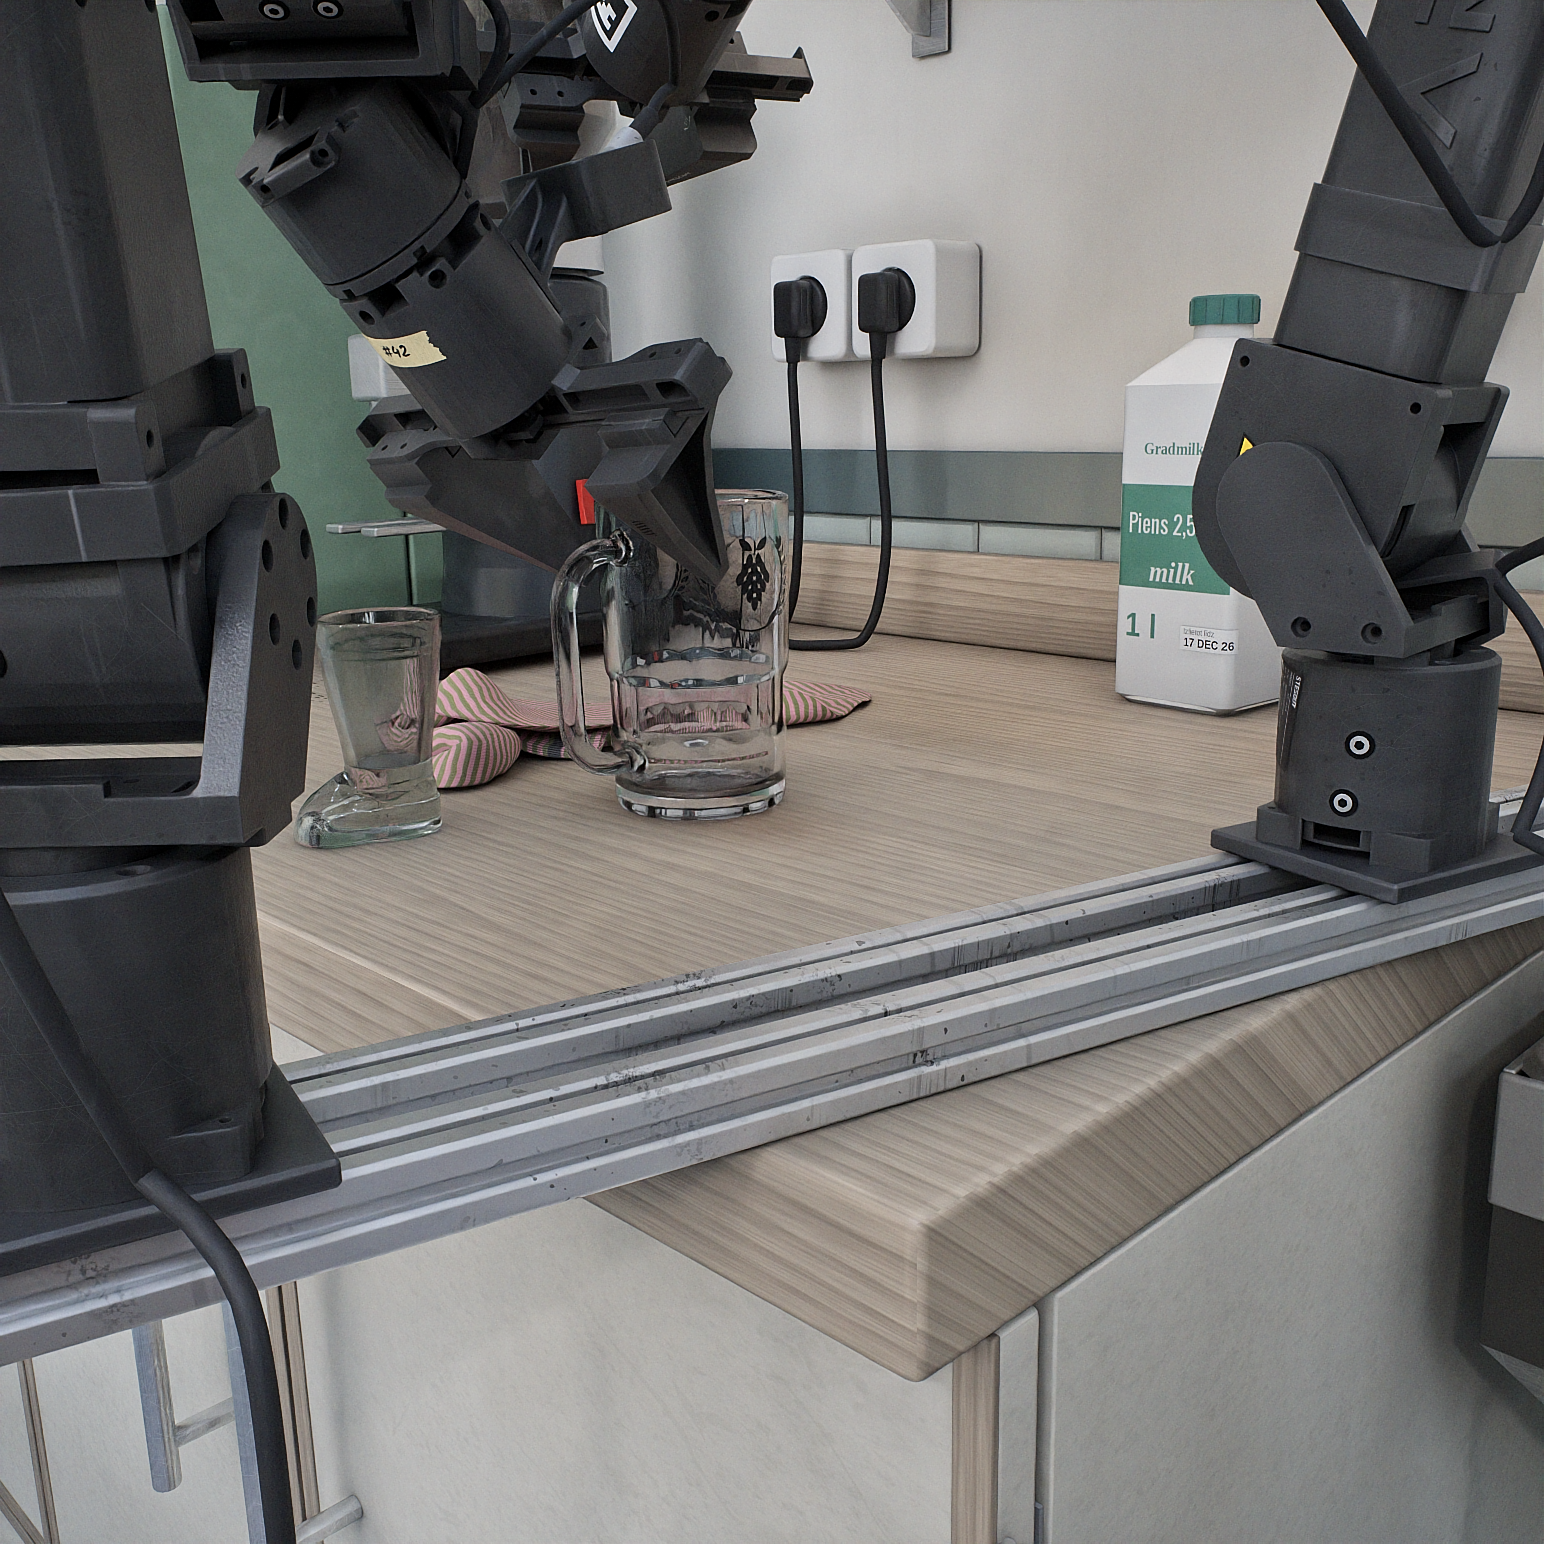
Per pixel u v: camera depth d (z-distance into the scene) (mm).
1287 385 434
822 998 392
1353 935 437
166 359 270
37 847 268
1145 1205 378
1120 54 884
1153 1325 391
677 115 686
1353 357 425
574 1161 322
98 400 258
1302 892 443
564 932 486
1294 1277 448
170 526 259
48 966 260
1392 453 418
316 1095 330
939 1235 317
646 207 551
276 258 993
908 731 762
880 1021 359
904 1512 376
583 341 527
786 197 1084
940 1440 362
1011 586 982
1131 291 906
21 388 255
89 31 242
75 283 248
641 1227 382
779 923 489
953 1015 364
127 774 300
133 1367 781
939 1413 361
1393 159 409
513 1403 506
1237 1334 427
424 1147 304
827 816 612
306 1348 619
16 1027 262
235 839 266
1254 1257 427
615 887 529
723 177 1124
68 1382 869
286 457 1018
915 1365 321
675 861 557
